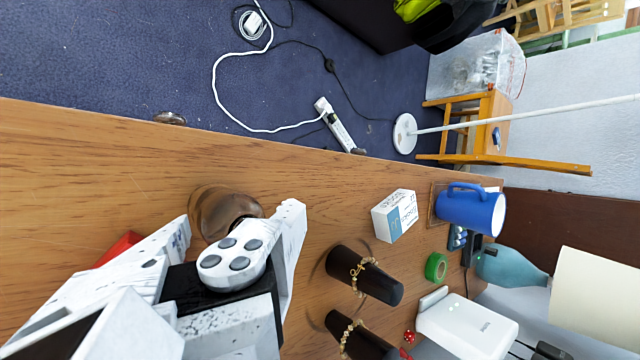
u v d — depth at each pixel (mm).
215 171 194
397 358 244
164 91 727
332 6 985
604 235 829
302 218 133
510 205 1043
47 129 134
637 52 1390
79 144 142
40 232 136
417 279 447
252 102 906
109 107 653
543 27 2083
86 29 608
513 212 1033
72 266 146
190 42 756
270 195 228
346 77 1199
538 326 621
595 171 1498
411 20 917
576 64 1585
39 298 139
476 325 423
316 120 1066
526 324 625
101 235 153
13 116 126
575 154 1571
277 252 99
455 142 2127
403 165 371
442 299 502
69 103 604
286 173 237
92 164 147
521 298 767
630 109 1401
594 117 1512
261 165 219
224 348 57
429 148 1834
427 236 453
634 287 451
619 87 1437
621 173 1417
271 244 83
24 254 133
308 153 251
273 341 66
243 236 85
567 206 904
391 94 1451
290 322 262
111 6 633
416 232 423
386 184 348
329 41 1105
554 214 931
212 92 813
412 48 1537
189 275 77
